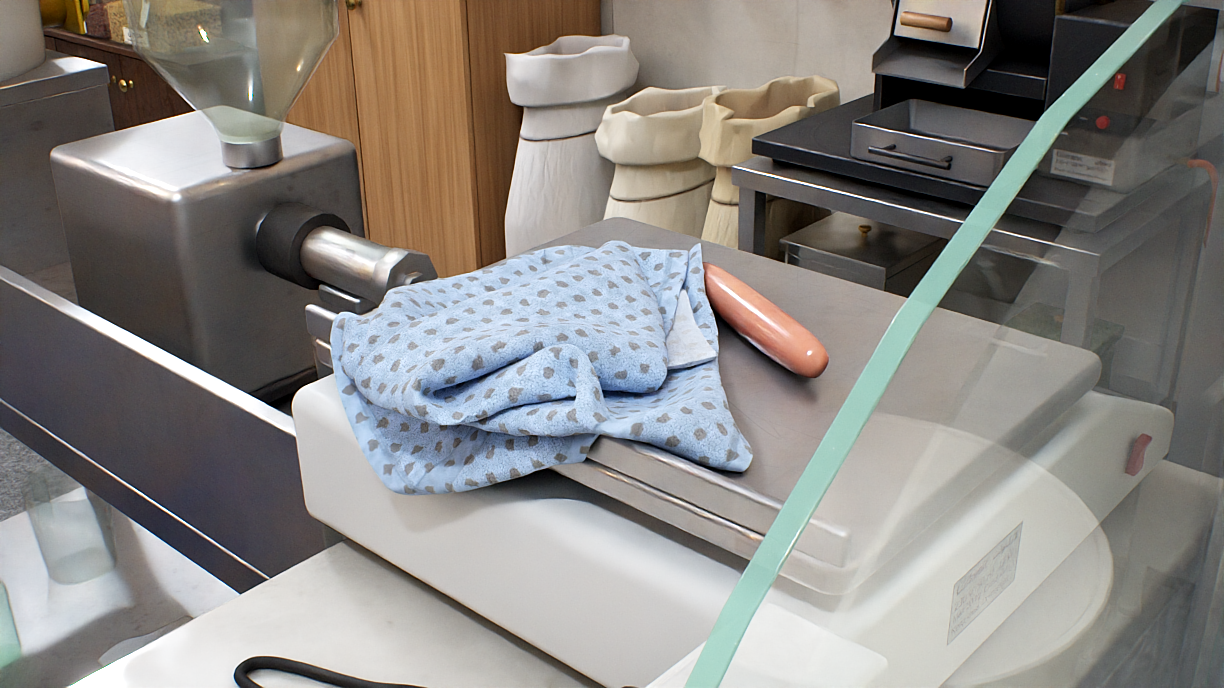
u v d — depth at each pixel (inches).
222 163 40.79
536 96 110.43
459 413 23.60
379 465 26.11
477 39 114.27
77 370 38.67
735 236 101.03
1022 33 79.08
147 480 37.82
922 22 79.36
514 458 23.93
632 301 27.28
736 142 98.37
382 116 124.15
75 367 38.70
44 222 54.38
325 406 28.44
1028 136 14.28
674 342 27.29
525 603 25.44
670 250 30.14
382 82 122.45
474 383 24.30
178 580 73.58
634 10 122.32
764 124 97.83
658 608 22.76
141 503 38.69
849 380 26.33
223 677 26.07
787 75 113.21
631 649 23.66
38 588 73.00
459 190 120.08
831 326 28.69
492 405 23.41
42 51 55.00
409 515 27.23
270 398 42.77
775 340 26.49
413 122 121.31
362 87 124.76
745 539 21.58
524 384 23.41
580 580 24.00
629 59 115.38
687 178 109.67
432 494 26.38
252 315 41.57
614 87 114.18
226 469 34.08
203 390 33.47
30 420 42.84
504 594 25.83
